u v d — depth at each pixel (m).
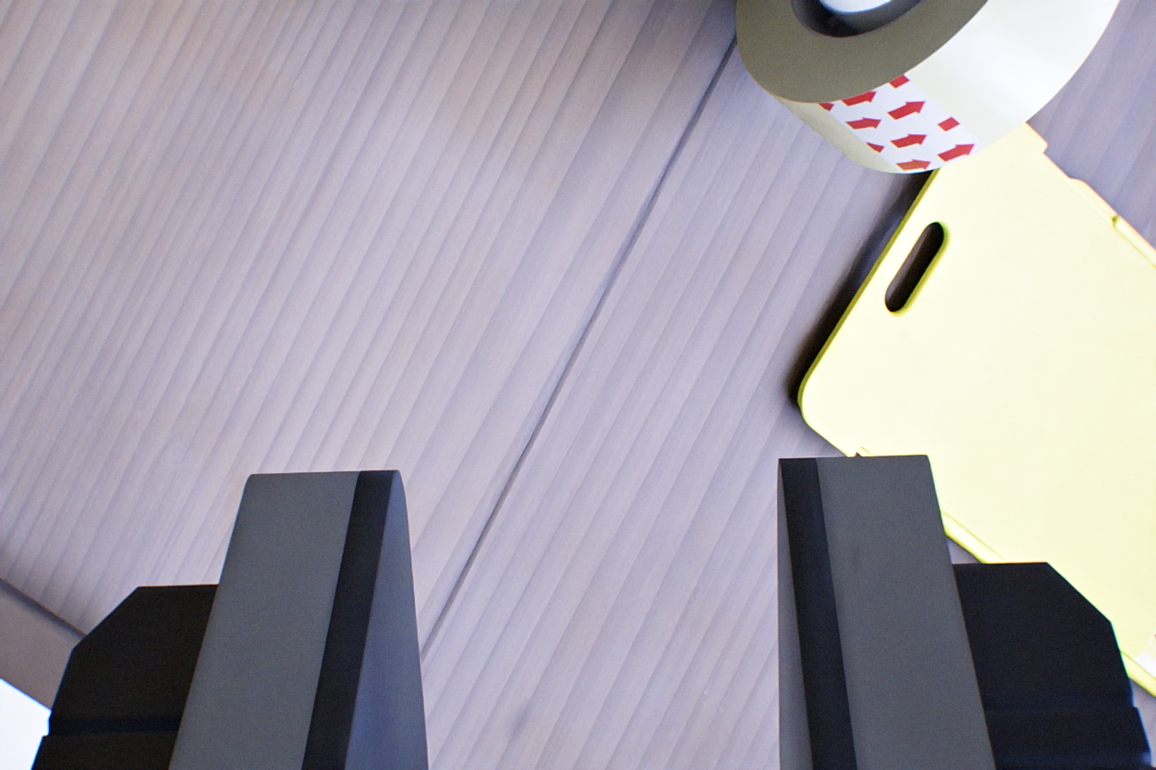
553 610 0.390
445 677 0.382
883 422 0.410
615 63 0.370
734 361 0.396
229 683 0.100
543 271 0.373
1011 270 0.417
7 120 0.324
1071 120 0.420
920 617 0.102
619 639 0.398
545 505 0.384
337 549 0.109
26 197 0.328
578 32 0.365
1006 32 0.335
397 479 0.116
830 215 0.398
